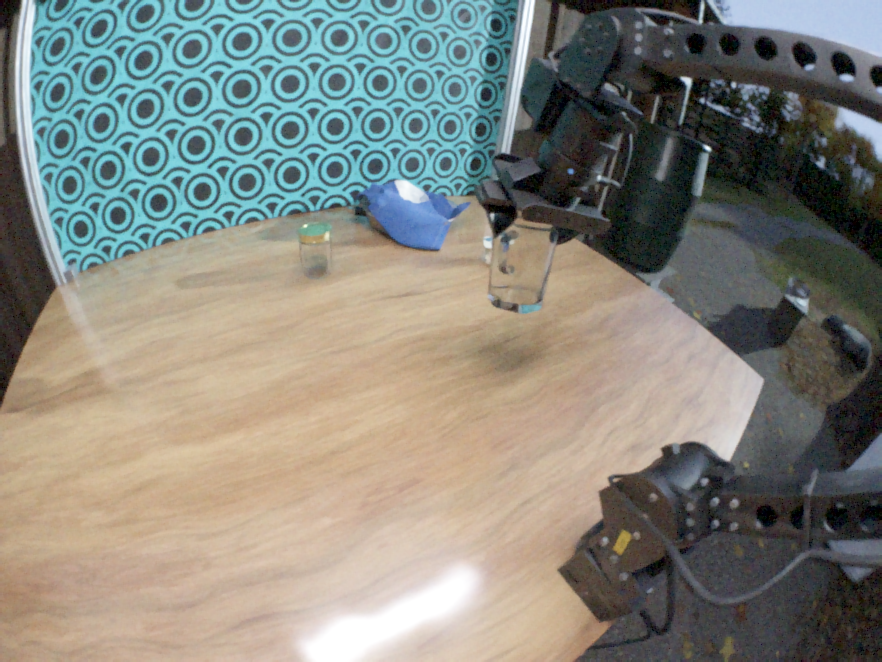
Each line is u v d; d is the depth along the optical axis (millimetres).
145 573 221
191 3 423
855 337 2366
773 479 137
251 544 287
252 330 545
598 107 226
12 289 665
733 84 130
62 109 368
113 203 613
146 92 508
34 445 265
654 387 539
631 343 634
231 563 265
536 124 287
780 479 132
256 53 612
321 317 593
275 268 708
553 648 231
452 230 956
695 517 166
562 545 324
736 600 101
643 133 1523
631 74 189
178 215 754
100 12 275
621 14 155
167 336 504
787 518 108
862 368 2274
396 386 490
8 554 122
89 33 294
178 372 448
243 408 422
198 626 201
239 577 256
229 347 507
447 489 374
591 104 229
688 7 1121
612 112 220
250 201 858
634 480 215
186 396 418
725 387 554
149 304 565
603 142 245
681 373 576
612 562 226
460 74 926
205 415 401
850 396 1361
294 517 322
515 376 531
